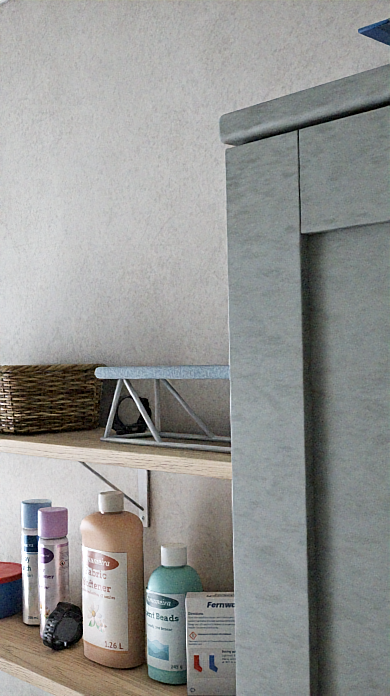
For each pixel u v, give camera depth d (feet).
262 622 2.048
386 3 3.973
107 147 5.476
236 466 2.107
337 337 1.918
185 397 4.964
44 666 4.692
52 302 5.925
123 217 5.364
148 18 5.183
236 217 2.103
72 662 4.745
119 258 5.394
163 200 5.093
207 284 4.829
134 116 5.282
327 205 1.904
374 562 1.850
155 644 4.420
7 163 6.333
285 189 1.990
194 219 4.903
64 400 5.121
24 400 4.957
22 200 6.190
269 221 2.026
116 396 4.495
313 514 1.965
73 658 4.809
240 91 4.640
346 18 4.136
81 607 5.699
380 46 3.998
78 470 5.716
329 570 1.937
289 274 1.983
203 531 4.862
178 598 4.373
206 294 4.836
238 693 2.105
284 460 1.996
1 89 6.388
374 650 1.851
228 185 2.122
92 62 5.585
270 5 4.483
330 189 1.898
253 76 4.572
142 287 5.235
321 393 1.951
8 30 6.315
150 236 5.179
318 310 1.956
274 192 2.014
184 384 4.969
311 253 1.970
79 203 5.695
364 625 1.870
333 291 1.926
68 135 5.780
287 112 1.972
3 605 5.583
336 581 1.923
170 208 5.049
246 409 2.082
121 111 5.373
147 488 5.188
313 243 1.966
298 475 1.966
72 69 5.744
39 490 6.050
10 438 4.846
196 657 4.238
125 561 4.611
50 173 5.935
